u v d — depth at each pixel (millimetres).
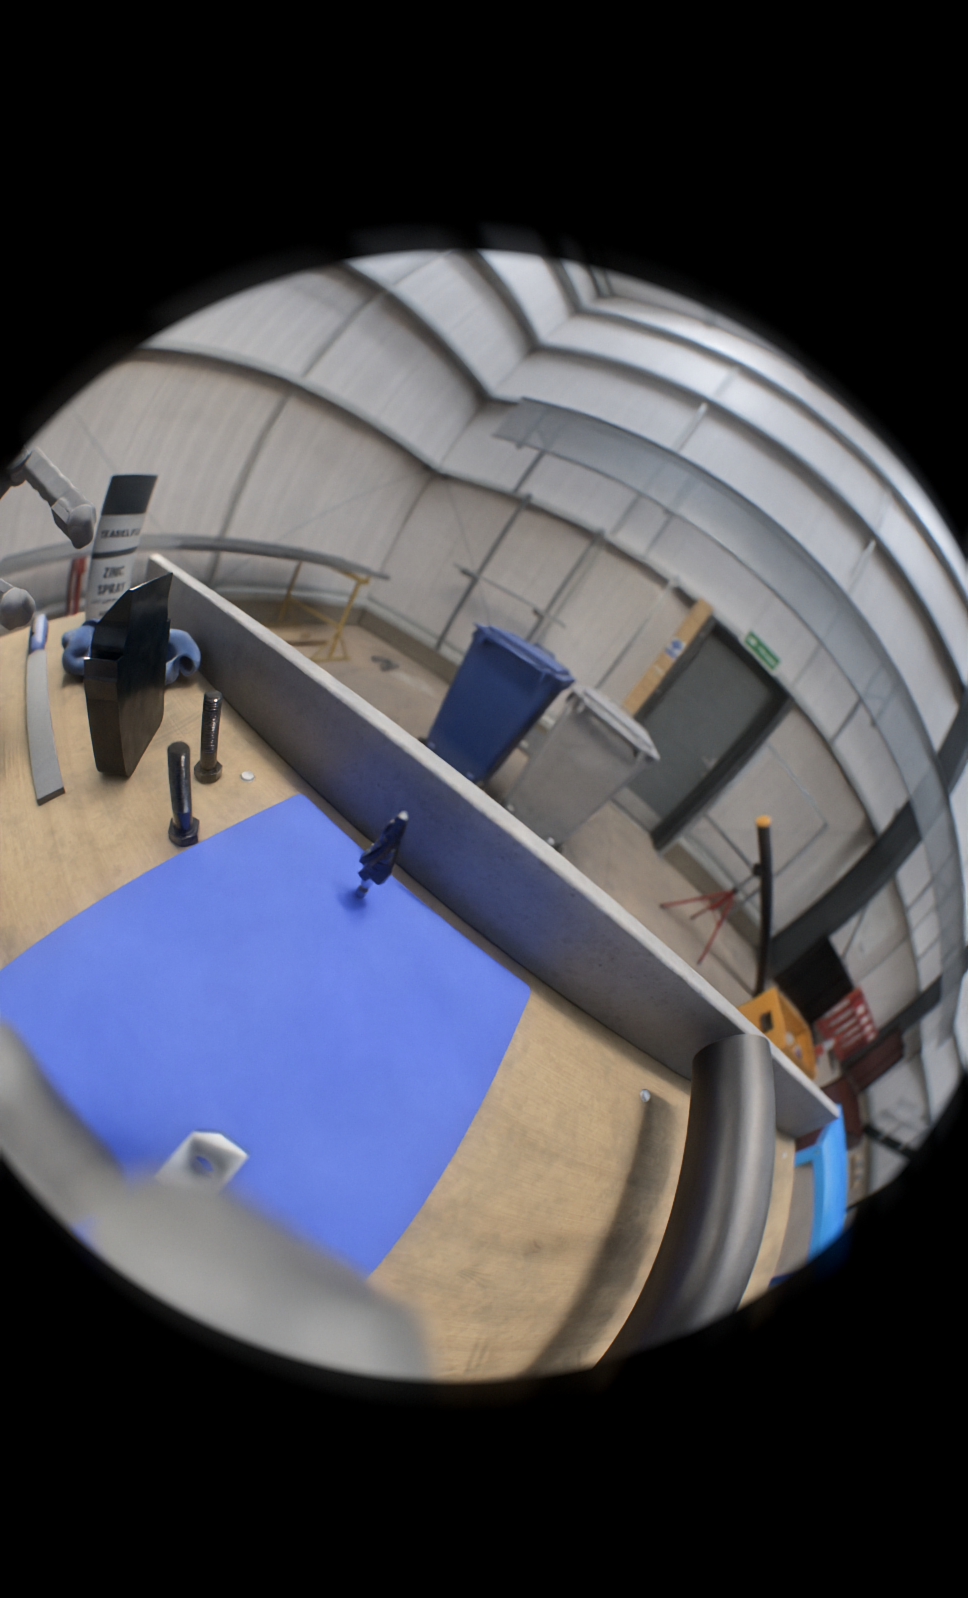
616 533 2247
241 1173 63
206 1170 54
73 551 464
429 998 170
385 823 223
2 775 82
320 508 2113
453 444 2310
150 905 122
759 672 2150
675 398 1010
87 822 122
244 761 226
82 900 99
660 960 171
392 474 2276
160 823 156
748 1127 80
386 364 968
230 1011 114
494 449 2211
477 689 1610
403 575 3324
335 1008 142
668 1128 155
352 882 201
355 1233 61
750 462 1105
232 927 142
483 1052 159
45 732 116
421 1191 88
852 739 1789
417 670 3322
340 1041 131
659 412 1239
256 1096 93
